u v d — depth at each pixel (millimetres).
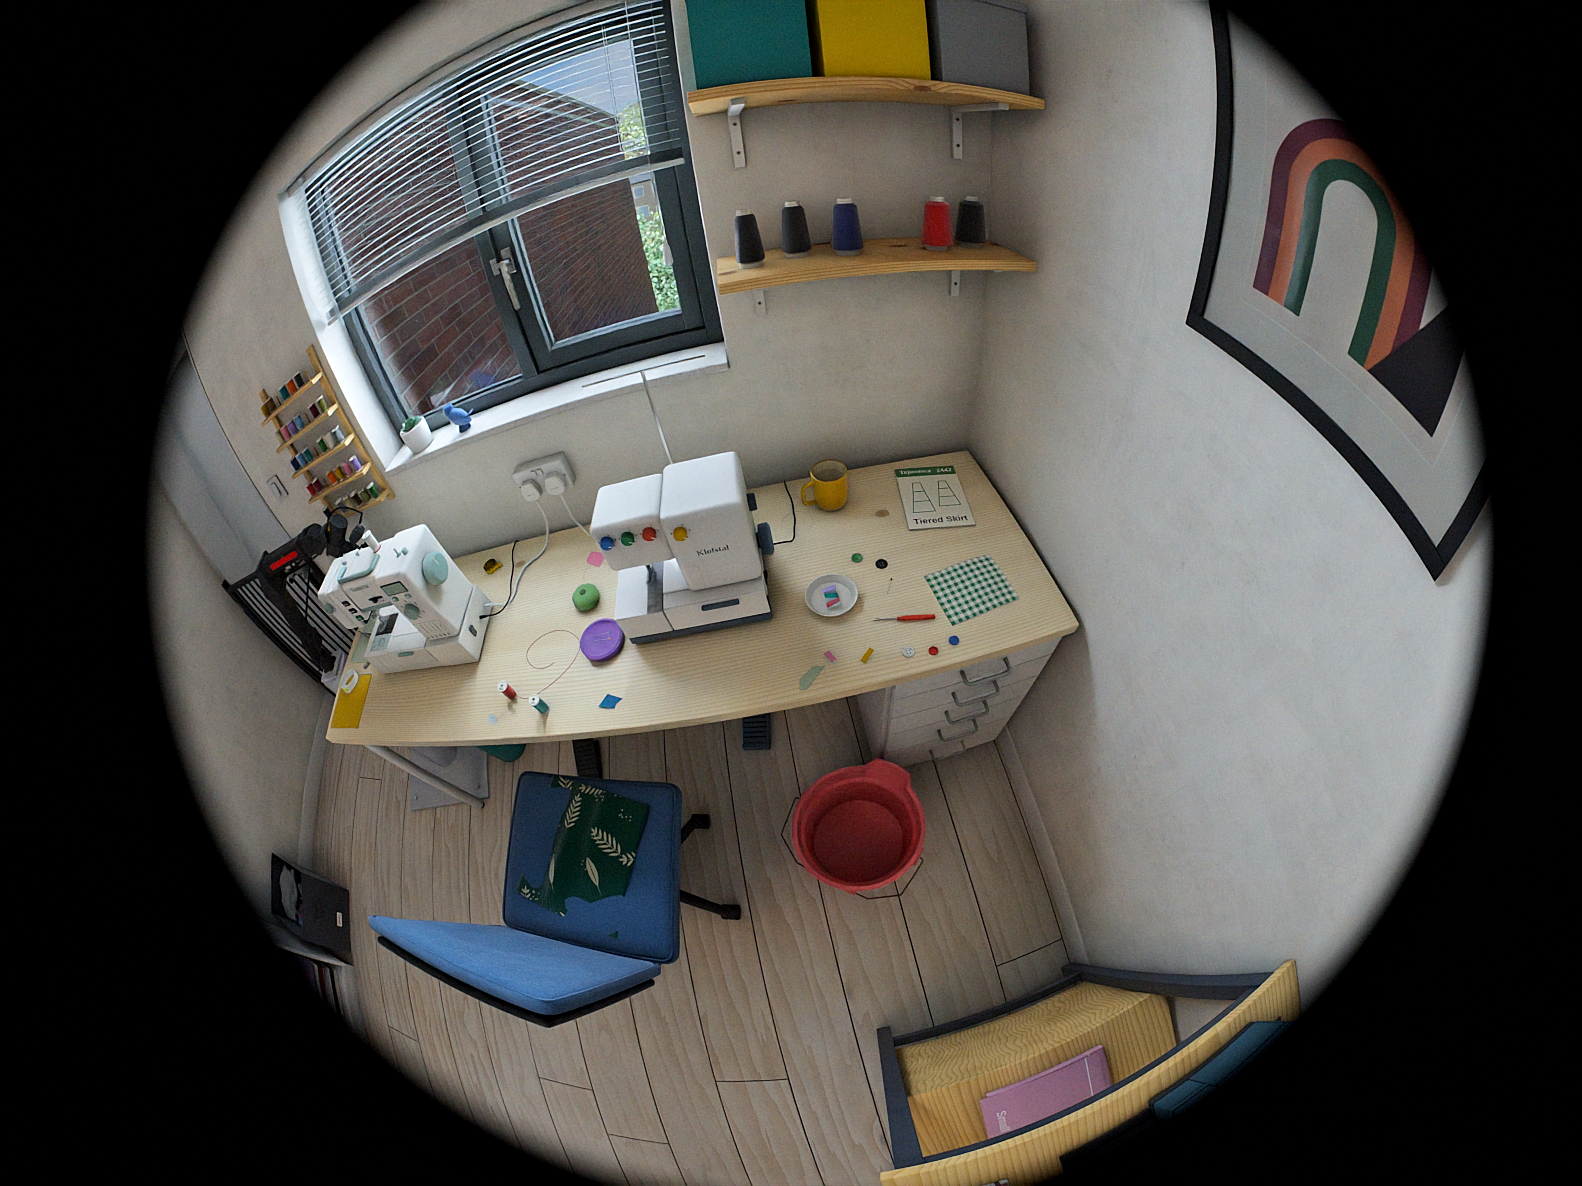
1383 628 209
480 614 918
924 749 1209
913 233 825
